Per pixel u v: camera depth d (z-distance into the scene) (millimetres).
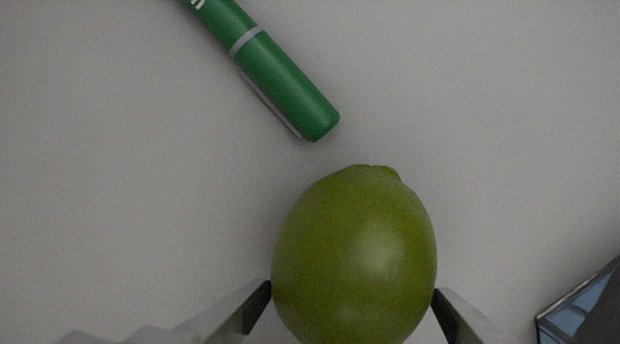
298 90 136
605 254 187
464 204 168
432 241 113
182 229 152
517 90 164
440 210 166
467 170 166
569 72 168
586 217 180
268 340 164
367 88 155
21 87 134
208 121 148
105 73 140
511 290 178
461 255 171
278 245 120
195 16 142
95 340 55
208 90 147
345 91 154
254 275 159
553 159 172
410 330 109
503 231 173
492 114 164
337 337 103
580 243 182
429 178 164
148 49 141
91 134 142
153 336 68
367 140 158
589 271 186
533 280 180
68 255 147
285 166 155
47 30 133
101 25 137
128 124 144
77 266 148
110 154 144
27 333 147
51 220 144
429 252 110
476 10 157
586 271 186
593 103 172
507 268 176
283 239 118
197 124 148
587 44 168
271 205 156
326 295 102
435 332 175
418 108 159
